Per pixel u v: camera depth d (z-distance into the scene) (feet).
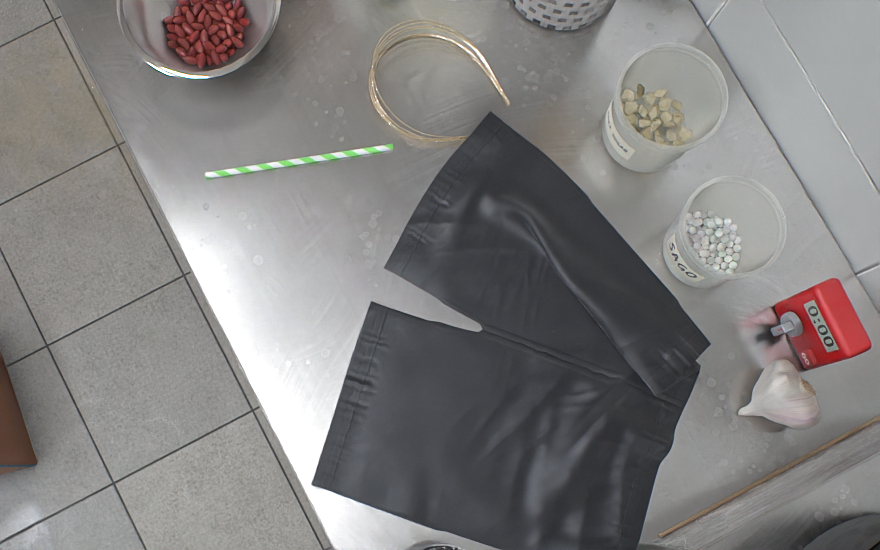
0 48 5.968
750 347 2.951
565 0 2.891
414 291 2.990
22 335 5.740
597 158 3.033
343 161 3.046
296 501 5.590
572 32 3.087
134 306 5.750
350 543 2.897
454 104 3.064
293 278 3.002
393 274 2.998
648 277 2.976
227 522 5.581
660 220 3.005
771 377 2.792
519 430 2.924
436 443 2.923
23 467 5.565
